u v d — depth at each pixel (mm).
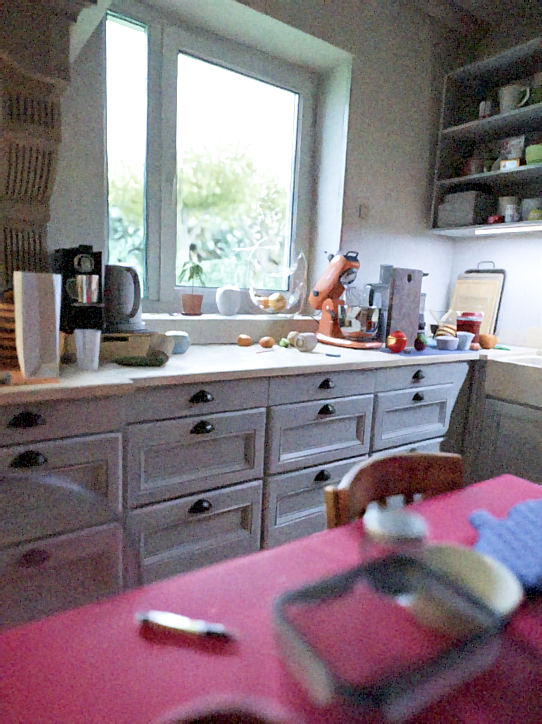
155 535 1540
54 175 1461
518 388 2254
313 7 2285
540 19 2688
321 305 2514
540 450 2227
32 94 1319
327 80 2660
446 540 834
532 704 505
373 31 2520
